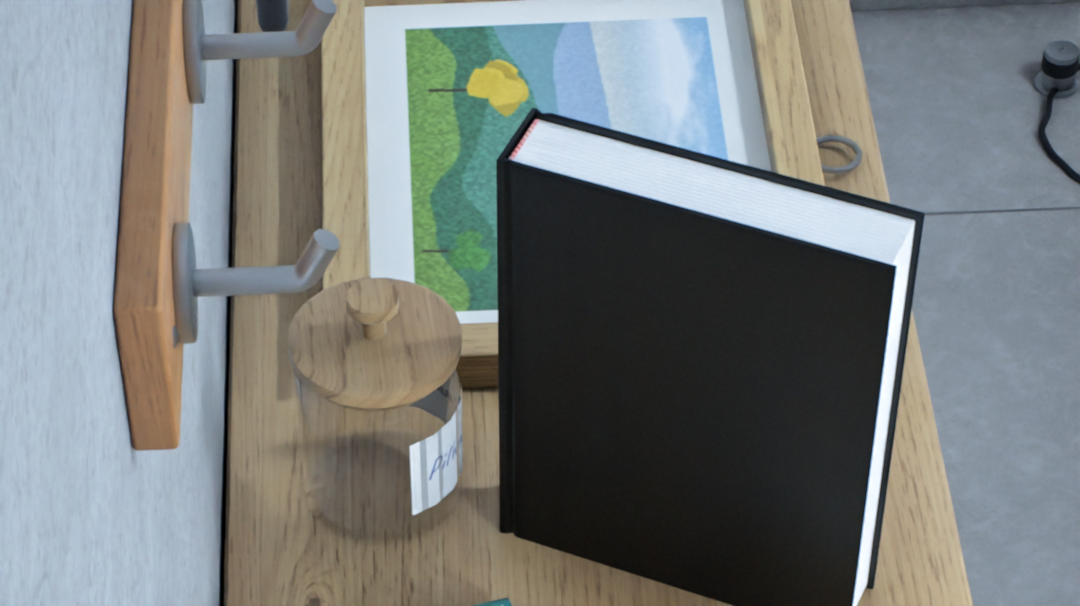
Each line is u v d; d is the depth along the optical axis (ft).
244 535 4.168
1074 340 8.386
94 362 2.639
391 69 4.819
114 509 2.762
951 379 8.296
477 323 4.343
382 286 3.951
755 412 3.756
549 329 3.814
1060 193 8.814
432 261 4.499
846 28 4.901
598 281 3.712
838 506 3.813
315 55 4.900
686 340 3.718
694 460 3.871
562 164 3.644
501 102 4.752
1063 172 8.878
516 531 4.138
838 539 3.858
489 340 4.317
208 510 3.964
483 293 4.447
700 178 3.617
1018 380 8.284
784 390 3.705
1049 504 7.959
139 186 2.923
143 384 2.875
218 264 4.356
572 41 4.853
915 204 8.803
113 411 2.786
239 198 4.661
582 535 4.081
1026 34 9.333
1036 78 9.163
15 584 2.078
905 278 3.611
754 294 3.609
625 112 4.725
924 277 8.585
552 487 4.036
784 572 3.951
